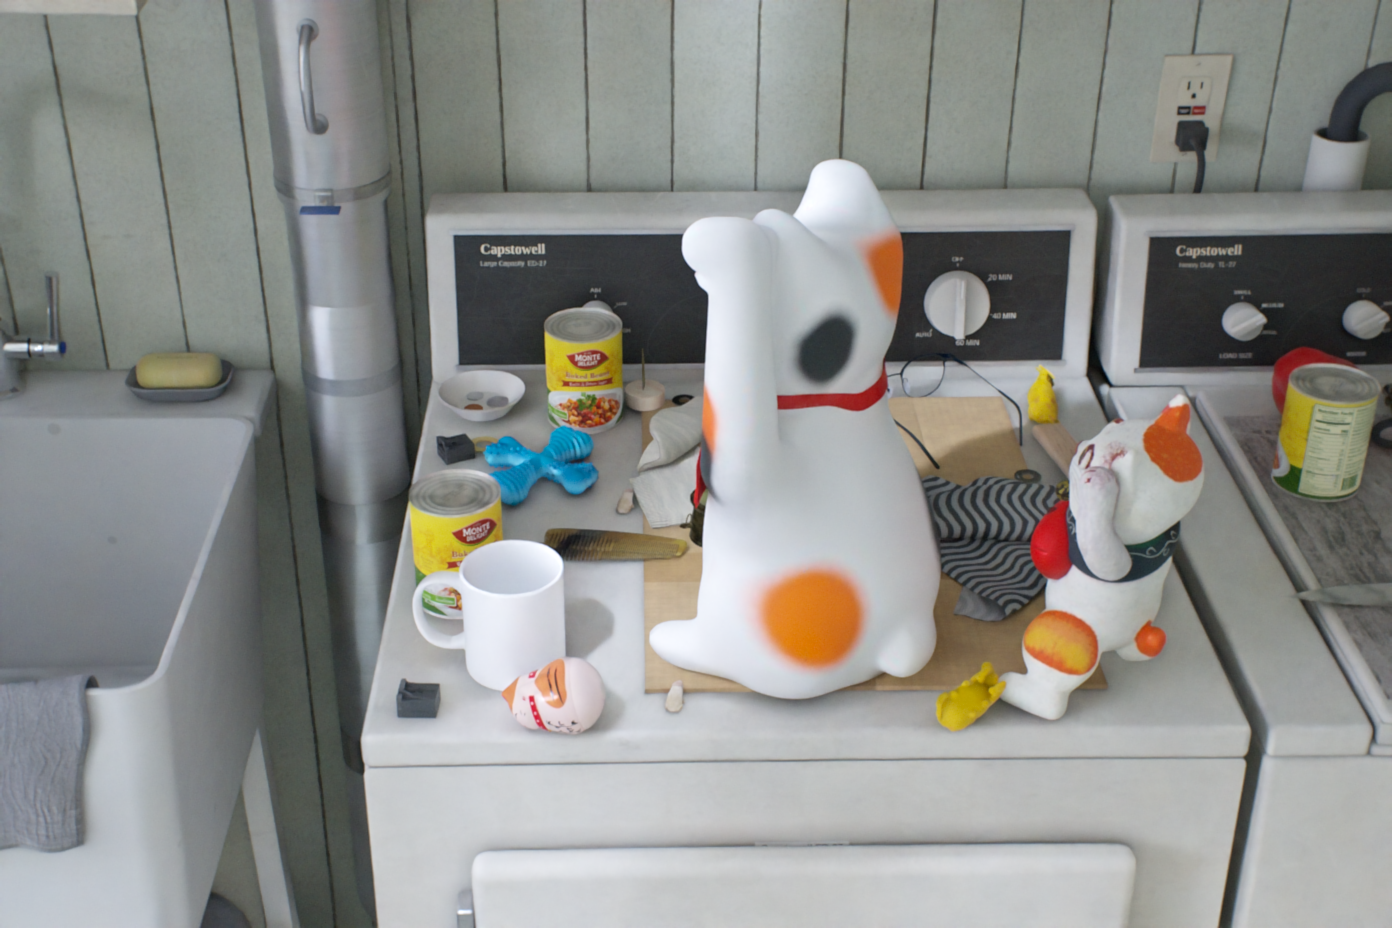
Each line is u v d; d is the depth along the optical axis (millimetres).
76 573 2093
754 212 1930
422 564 1582
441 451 1824
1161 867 1545
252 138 1990
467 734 1462
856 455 1433
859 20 1947
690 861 1495
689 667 1517
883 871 1496
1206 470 1820
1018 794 1504
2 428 2014
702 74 1969
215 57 1947
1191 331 1954
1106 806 1512
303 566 2252
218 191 2018
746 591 1449
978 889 1506
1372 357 1969
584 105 1982
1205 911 1569
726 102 1985
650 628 1576
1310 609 1624
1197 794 1508
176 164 2002
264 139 1991
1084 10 1950
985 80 1982
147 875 1714
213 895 2323
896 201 1956
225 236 2043
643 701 1498
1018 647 1557
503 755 1467
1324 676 1536
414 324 2101
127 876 1712
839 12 1942
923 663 1483
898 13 1944
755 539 1417
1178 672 1538
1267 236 1926
